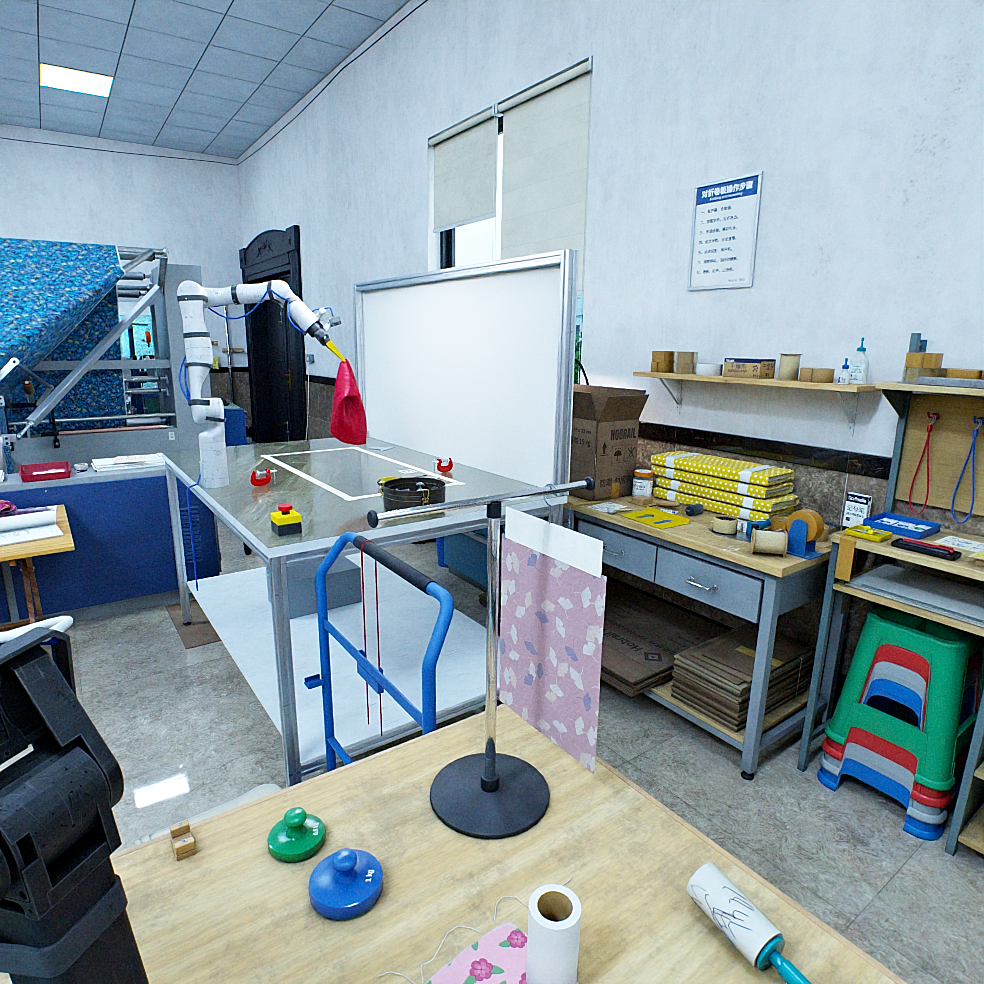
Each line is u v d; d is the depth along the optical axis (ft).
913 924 5.142
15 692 1.211
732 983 2.110
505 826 2.790
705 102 8.561
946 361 6.614
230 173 27.258
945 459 6.601
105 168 24.572
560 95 10.988
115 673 8.975
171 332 15.370
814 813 6.441
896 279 6.912
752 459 8.606
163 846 2.664
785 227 7.878
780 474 7.734
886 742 6.305
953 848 5.846
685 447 9.509
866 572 6.887
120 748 7.315
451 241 15.063
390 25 15.235
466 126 13.175
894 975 2.128
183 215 26.525
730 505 8.043
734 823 6.308
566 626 2.909
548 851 2.687
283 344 26.643
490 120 12.688
